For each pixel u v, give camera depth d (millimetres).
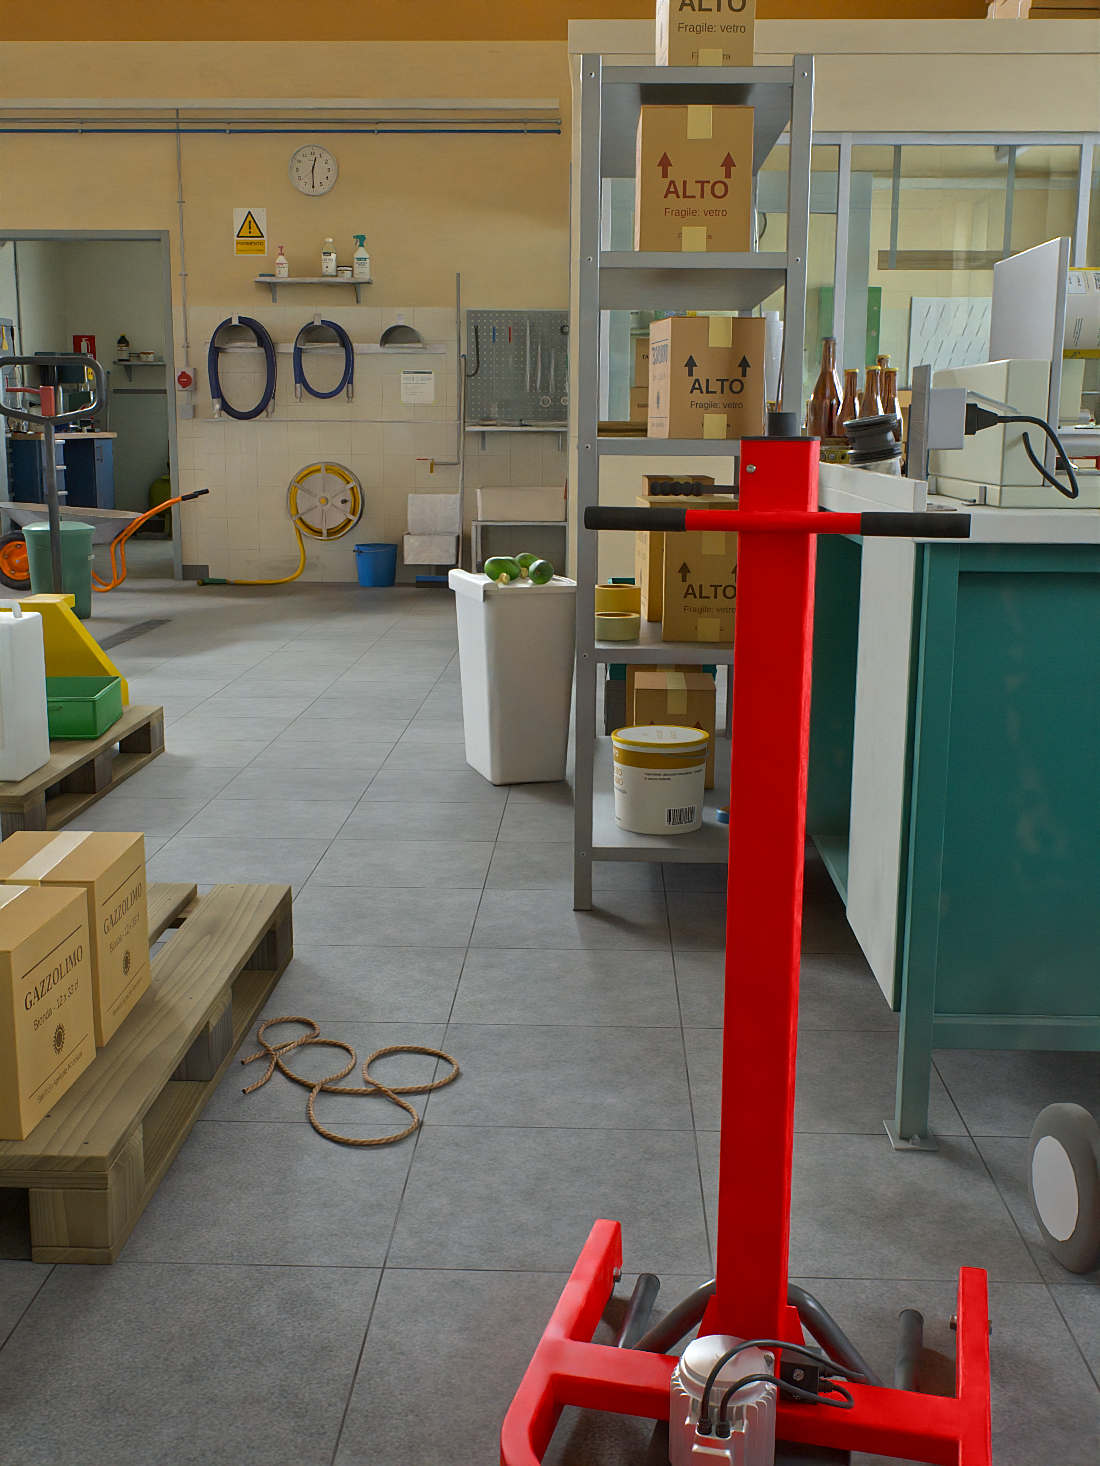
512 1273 1922
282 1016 2745
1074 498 2109
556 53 9460
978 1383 1564
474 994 2856
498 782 4487
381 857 3746
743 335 3224
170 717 5484
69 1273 1916
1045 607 2167
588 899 3343
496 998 2837
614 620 3342
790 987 1439
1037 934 2257
